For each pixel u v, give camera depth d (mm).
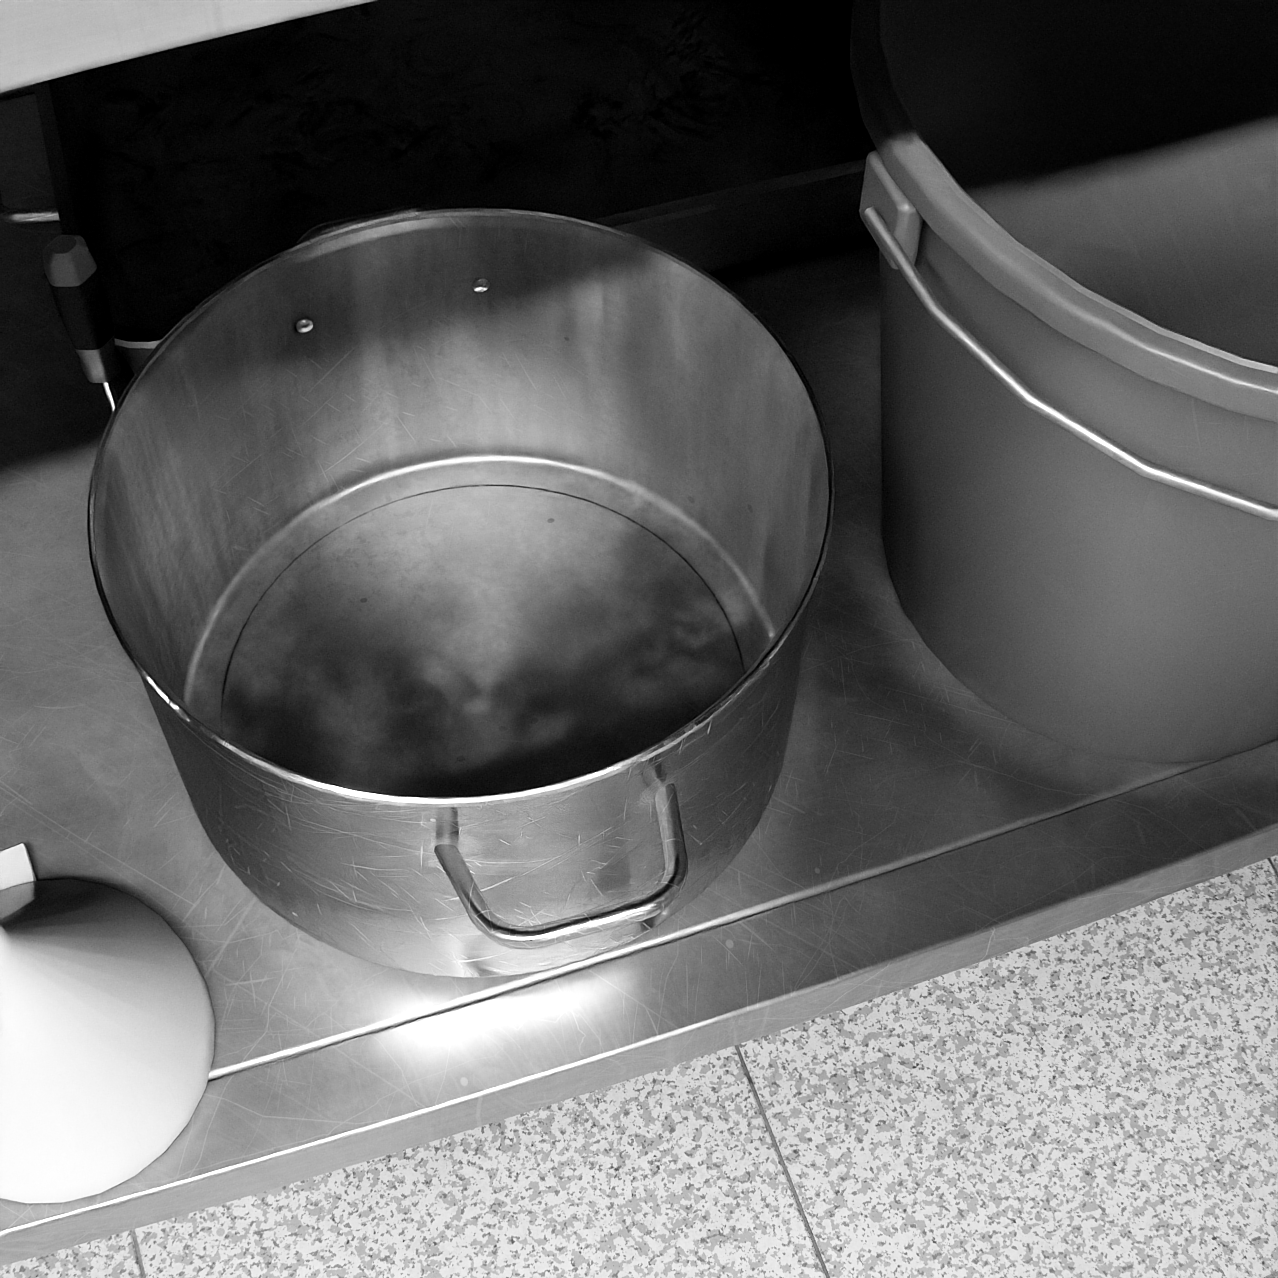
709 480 742
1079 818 707
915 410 635
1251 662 632
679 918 684
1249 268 770
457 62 945
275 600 753
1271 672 642
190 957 657
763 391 662
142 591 659
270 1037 657
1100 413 535
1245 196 746
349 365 725
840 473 798
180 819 705
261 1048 654
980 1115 865
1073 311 495
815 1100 870
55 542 777
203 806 643
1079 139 733
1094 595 618
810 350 837
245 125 919
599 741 718
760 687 589
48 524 782
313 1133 637
